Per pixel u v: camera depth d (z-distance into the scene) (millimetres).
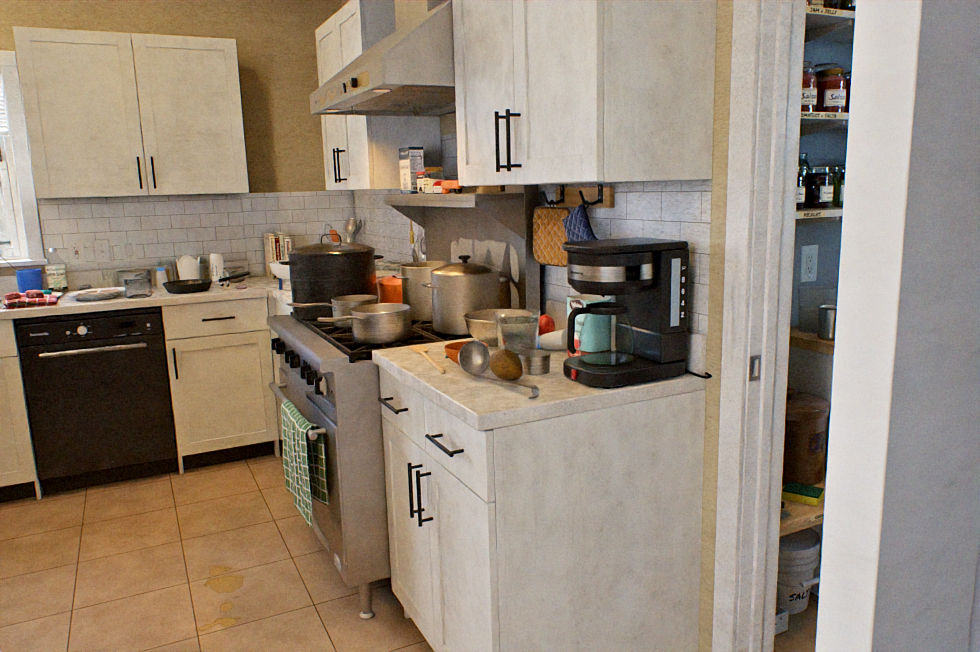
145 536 3081
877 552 414
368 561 2368
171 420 3665
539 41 1792
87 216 3897
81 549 2983
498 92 2009
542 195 2486
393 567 2367
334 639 2337
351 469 2292
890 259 387
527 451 1656
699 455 1893
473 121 2167
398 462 2223
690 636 1984
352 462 2290
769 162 1654
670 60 1660
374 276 2908
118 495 3512
